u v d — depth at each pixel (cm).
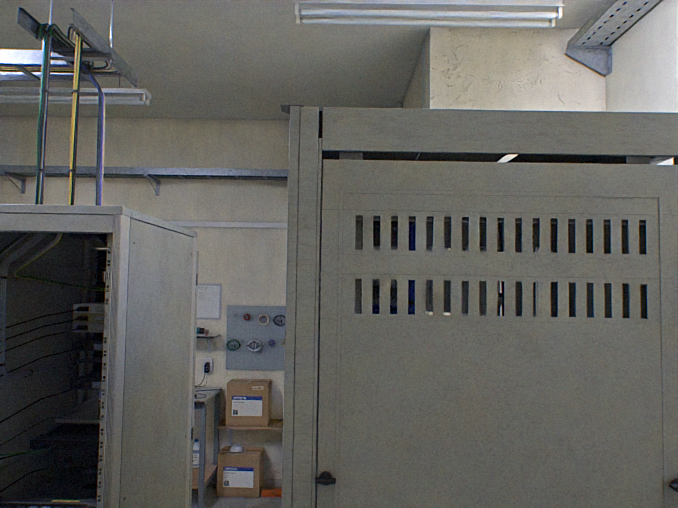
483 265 80.9
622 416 79.6
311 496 79.2
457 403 79.8
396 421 79.7
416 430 79.6
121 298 179.0
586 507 78.9
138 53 345.6
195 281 272.0
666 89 244.6
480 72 301.8
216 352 472.2
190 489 269.0
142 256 197.2
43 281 222.8
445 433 79.6
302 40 323.0
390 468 79.3
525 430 79.5
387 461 79.4
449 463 79.3
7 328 205.5
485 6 239.5
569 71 301.6
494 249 81.1
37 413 227.2
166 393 227.8
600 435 79.5
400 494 79.1
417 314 80.6
